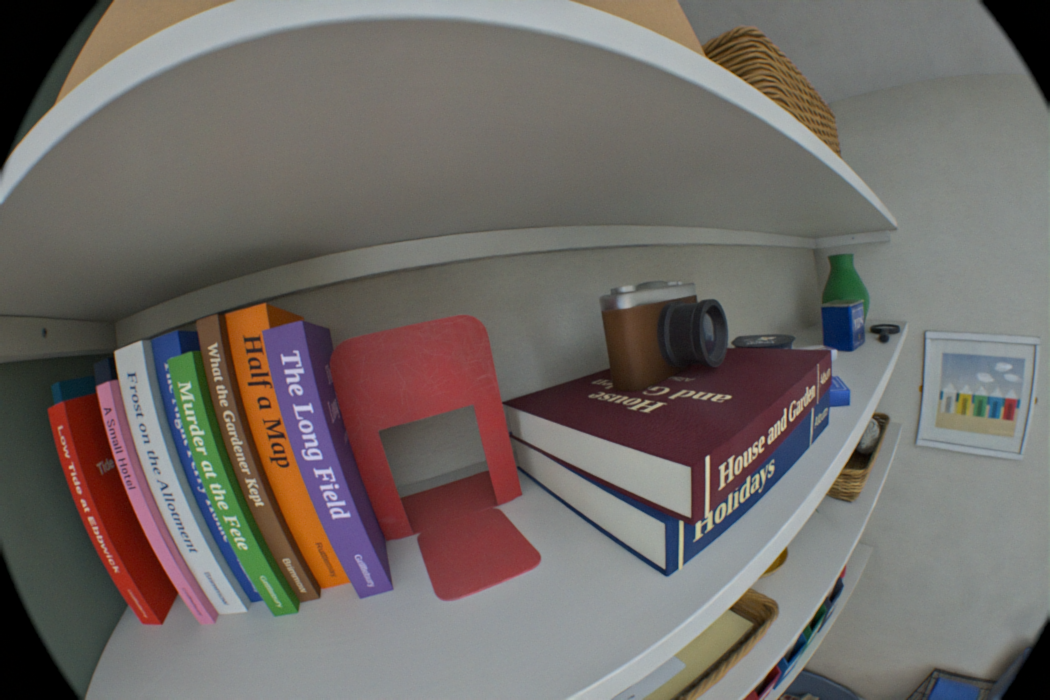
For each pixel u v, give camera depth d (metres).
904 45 0.206
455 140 0.153
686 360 0.287
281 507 0.174
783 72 0.232
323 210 0.190
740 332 0.621
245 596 0.154
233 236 0.167
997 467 0.307
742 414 0.188
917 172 0.437
